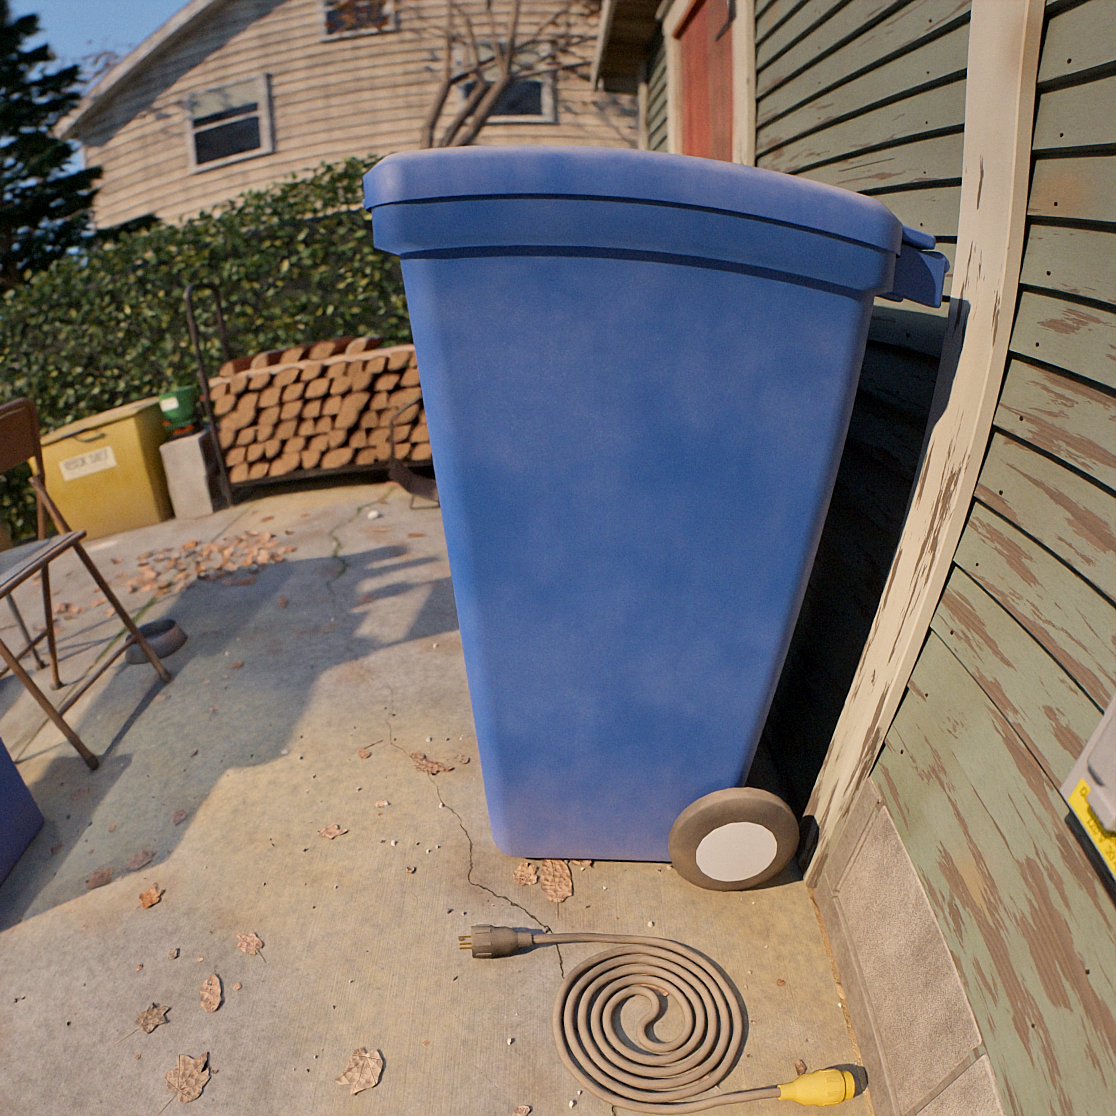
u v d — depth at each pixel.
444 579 1.773
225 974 0.968
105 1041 0.904
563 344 0.438
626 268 0.368
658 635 0.706
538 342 0.438
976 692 0.573
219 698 1.434
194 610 1.776
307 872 1.083
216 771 1.263
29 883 1.108
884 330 0.533
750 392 0.457
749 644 0.703
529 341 0.437
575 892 1.038
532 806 0.955
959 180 0.240
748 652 0.712
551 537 0.613
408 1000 0.932
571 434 0.516
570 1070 0.851
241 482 2.418
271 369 1.976
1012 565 0.465
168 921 1.034
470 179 0.290
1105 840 0.341
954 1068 0.634
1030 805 0.504
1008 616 0.496
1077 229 0.161
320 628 1.611
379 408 2.153
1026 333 0.306
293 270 1.882
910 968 0.733
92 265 1.601
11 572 1.011
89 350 2.083
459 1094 0.848
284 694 1.421
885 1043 0.790
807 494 0.538
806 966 0.946
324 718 1.350
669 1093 0.824
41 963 0.994
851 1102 0.818
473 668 0.769
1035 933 0.509
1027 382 0.345
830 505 0.838
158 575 2.026
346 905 1.037
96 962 0.990
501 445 0.529
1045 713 0.464
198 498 2.402
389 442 2.289
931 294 0.333
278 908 1.039
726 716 0.796
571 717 0.817
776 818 0.884
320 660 1.507
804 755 1.056
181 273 1.834
